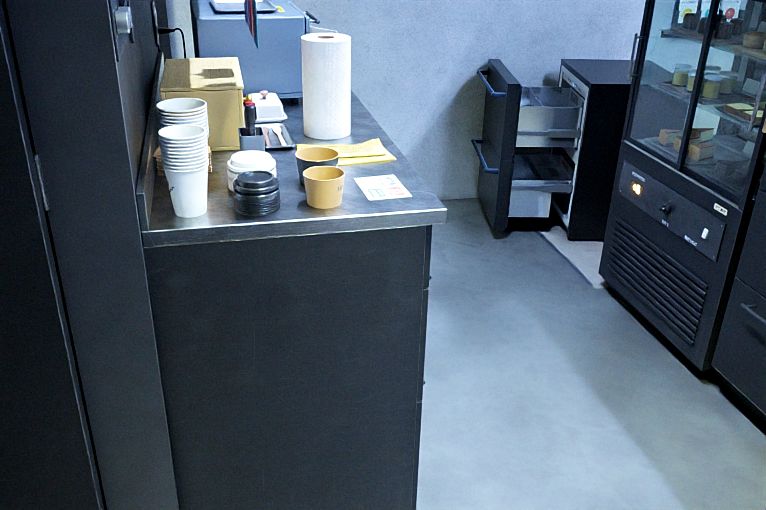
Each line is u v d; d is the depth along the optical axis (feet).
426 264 4.715
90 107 3.566
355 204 4.518
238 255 4.295
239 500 5.126
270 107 5.980
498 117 10.580
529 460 6.783
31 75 3.441
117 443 4.465
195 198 4.234
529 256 10.577
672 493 6.451
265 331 4.568
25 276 3.722
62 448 4.226
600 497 6.388
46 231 3.718
